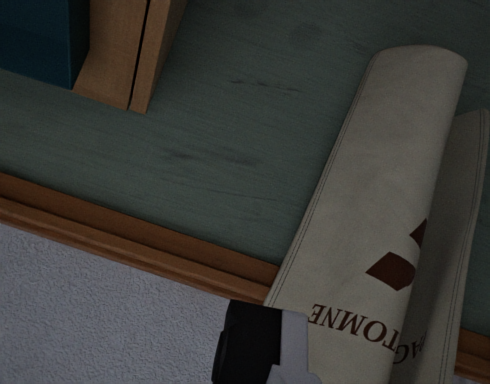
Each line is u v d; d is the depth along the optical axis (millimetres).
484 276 957
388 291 810
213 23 1017
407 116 873
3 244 857
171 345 852
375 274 816
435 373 759
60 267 860
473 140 965
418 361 814
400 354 853
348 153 901
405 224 830
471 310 937
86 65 845
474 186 912
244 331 149
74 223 859
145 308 862
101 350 836
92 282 861
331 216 880
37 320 834
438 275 871
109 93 881
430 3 1100
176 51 990
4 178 871
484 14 1112
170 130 948
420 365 791
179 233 888
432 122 864
